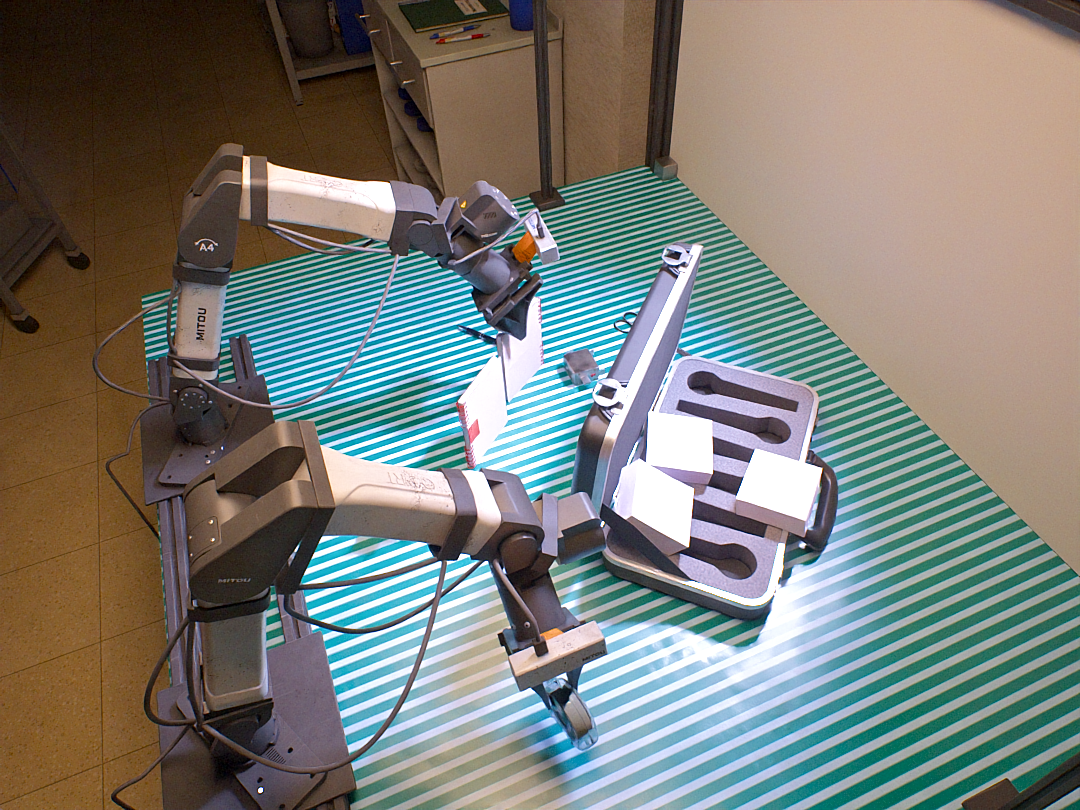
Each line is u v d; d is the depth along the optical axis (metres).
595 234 1.548
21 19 4.557
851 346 1.291
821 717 0.888
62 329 2.616
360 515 0.620
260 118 3.598
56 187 3.246
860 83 1.090
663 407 1.155
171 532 1.067
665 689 0.917
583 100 2.013
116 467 2.194
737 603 0.937
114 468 2.192
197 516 0.593
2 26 4.494
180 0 4.671
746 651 0.945
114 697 1.737
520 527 0.704
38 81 3.964
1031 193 0.893
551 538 0.748
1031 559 1.016
